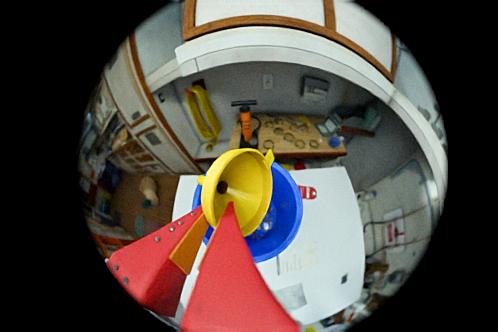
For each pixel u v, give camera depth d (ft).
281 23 0.319
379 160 2.125
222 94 2.155
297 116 2.658
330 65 0.600
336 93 2.055
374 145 2.306
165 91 1.386
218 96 2.183
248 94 2.242
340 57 0.487
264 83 1.999
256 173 0.446
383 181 1.661
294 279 0.883
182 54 0.421
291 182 0.827
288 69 1.703
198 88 1.671
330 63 0.582
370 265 0.913
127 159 2.537
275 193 1.247
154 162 3.082
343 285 0.601
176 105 1.922
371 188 2.122
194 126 2.852
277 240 0.708
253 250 0.687
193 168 3.163
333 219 1.361
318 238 1.225
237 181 0.433
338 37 0.305
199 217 0.205
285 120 2.528
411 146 0.776
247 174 0.435
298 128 2.300
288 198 0.920
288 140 2.111
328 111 2.606
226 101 2.340
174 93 1.716
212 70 1.582
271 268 1.018
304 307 0.488
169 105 1.664
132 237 1.873
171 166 3.462
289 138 2.169
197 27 0.241
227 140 3.558
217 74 1.693
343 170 1.858
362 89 1.689
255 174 0.446
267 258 0.518
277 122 2.406
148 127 1.701
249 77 1.868
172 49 0.890
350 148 3.643
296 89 2.131
